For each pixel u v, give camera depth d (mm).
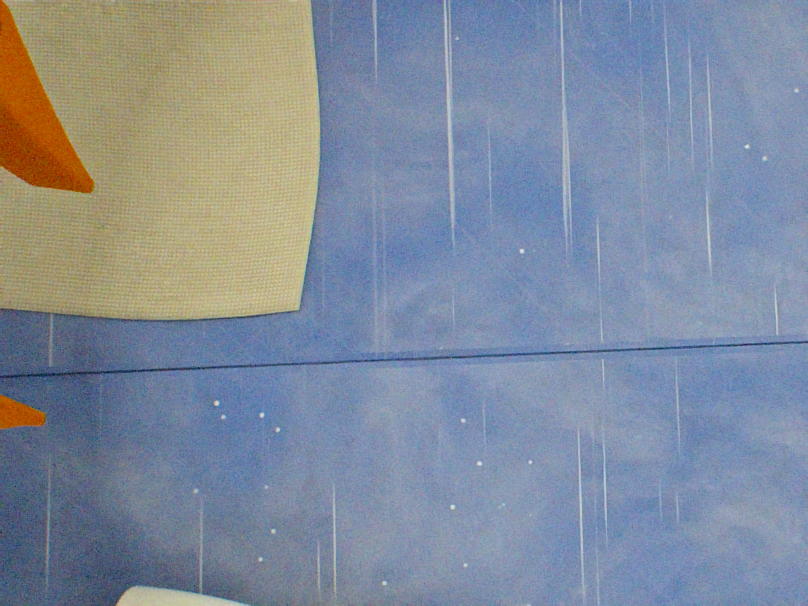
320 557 628
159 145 655
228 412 638
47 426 637
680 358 641
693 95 659
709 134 656
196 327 643
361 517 631
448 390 639
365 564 628
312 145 654
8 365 641
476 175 653
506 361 641
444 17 664
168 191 652
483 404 638
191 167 653
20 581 627
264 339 642
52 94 658
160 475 634
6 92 412
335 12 665
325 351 641
